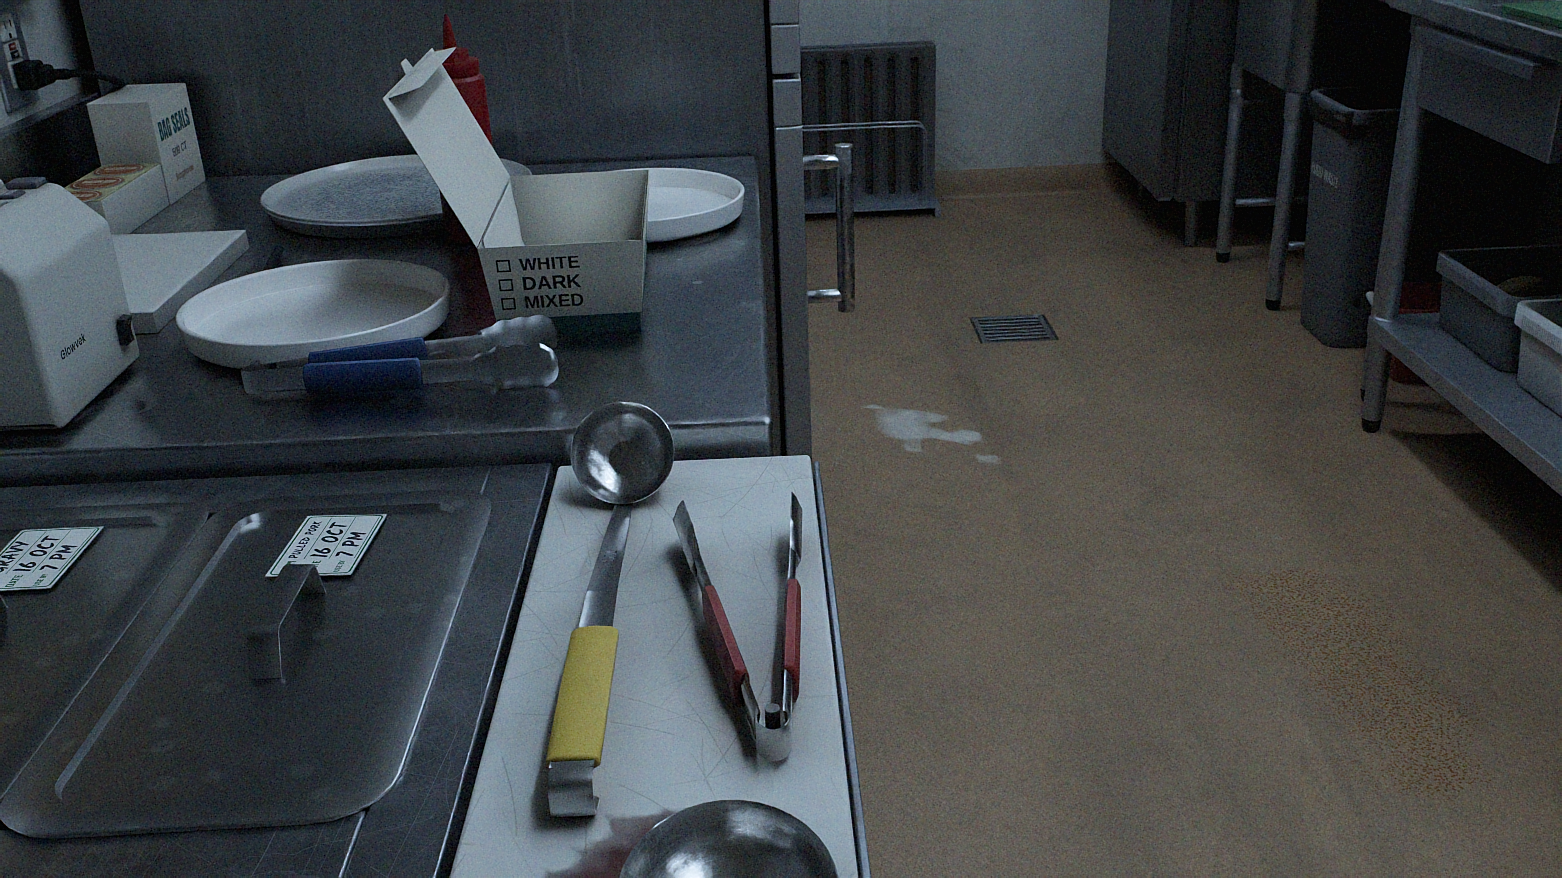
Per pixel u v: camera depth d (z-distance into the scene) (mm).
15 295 943
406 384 1028
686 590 805
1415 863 1853
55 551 870
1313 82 3512
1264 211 4614
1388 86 3473
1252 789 1996
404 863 605
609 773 656
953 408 3249
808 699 704
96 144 1527
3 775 667
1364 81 3515
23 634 788
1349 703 2172
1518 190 3335
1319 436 3043
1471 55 2444
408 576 831
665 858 569
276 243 1406
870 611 2459
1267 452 2980
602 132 1683
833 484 2915
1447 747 2068
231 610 803
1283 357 3460
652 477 917
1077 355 3522
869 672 2290
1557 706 2150
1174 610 2429
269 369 1028
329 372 1023
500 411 998
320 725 699
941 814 1969
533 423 977
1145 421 3146
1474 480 2831
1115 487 2858
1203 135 4110
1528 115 2338
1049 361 3492
